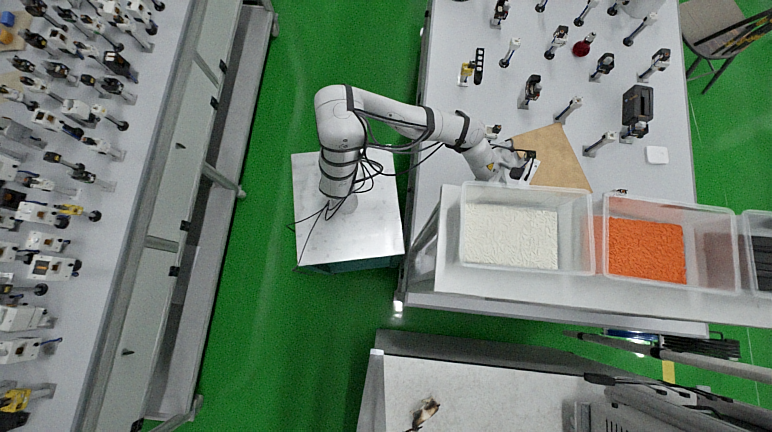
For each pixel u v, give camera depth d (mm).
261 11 2220
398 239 1317
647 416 827
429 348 1340
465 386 1012
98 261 1173
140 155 1258
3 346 953
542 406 1003
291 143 2240
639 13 1411
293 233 2112
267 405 1903
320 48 2396
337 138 618
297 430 1878
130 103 1295
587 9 1365
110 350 1181
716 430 676
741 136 2295
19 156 1235
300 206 1339
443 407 999
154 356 1421
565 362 1367
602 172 1290
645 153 1301
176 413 1707
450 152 1299
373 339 1985
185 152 1482
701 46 2004
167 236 1422
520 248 580
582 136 1320
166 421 1615
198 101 1536
